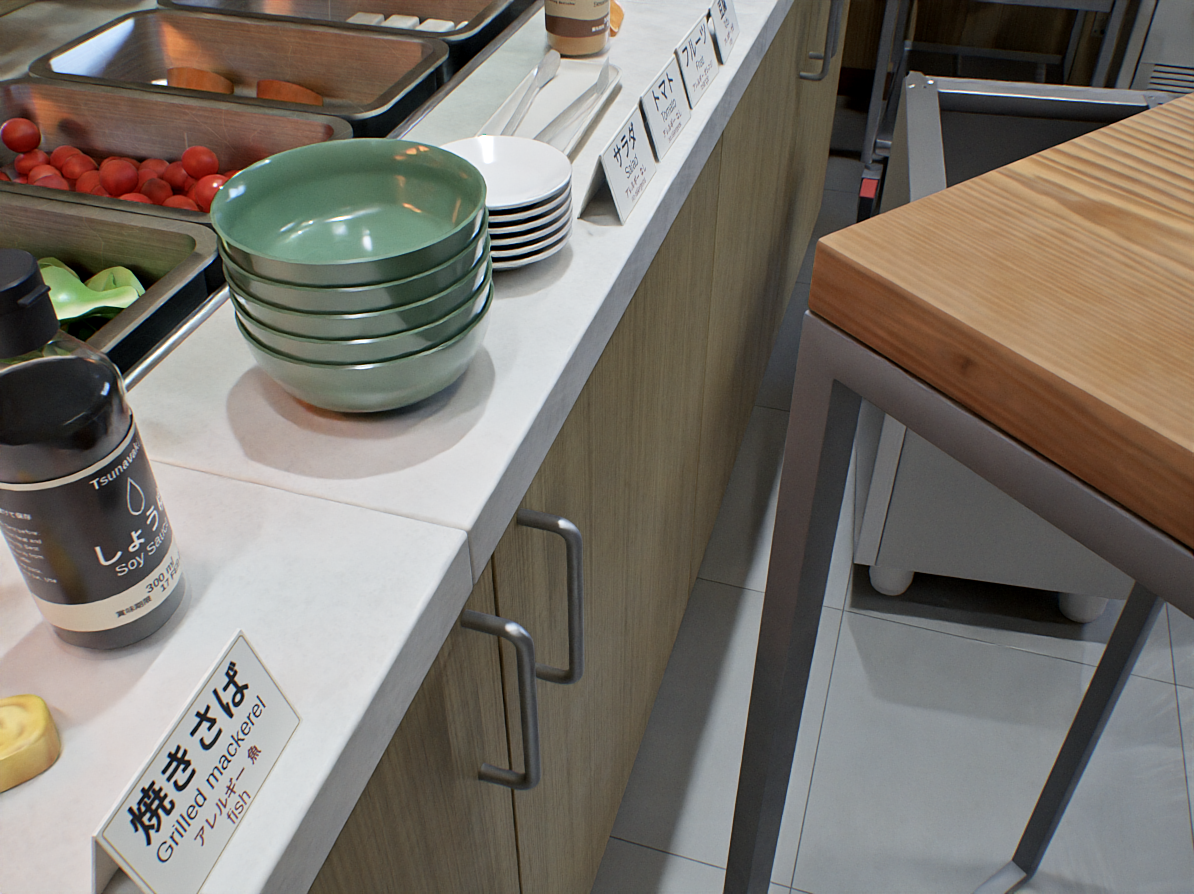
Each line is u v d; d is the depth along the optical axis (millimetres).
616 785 1193
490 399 579
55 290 656
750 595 1632
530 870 863
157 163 862
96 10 1066
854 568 1674
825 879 1285
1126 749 1422
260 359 540
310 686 434
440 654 564
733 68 942
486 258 542
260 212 564
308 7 1156
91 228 708
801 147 1761
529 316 641
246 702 394
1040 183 494
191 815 366
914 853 1310
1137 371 382
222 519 508
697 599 1626
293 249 569
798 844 1320
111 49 983
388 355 519
